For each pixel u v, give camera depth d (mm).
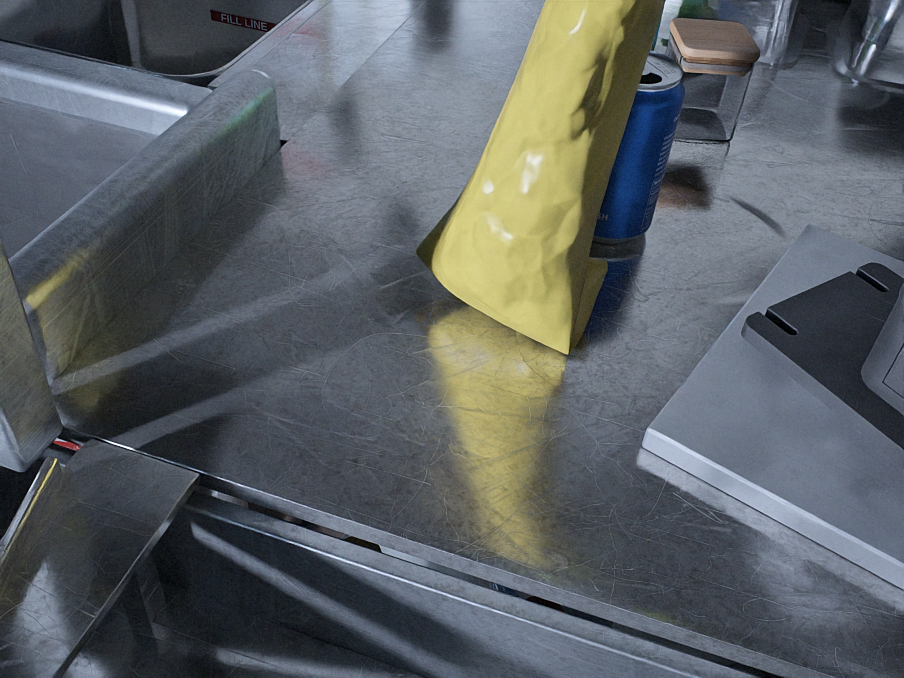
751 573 426
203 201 594
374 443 471
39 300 461
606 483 462
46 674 365
